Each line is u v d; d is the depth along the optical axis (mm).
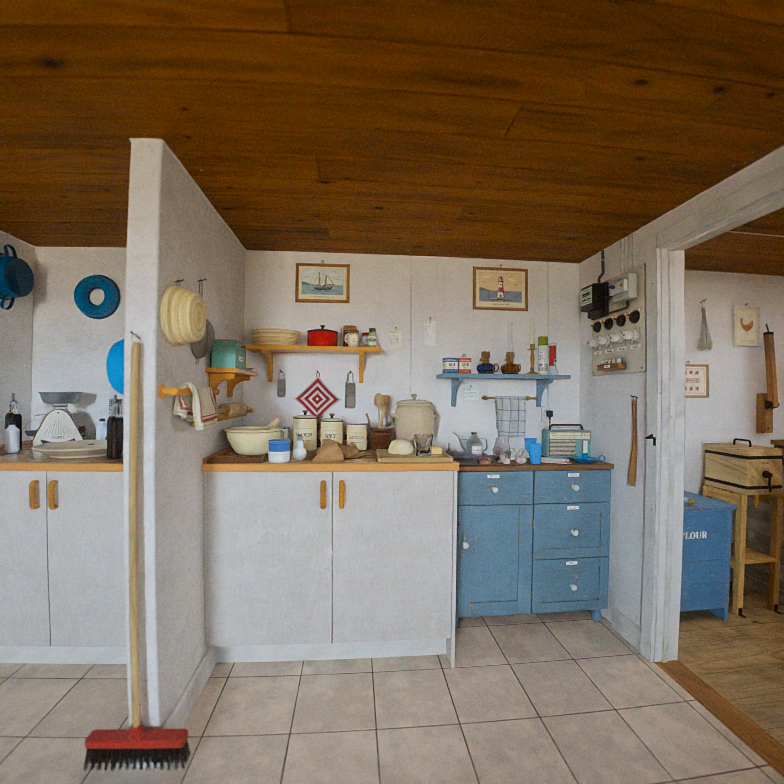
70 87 985
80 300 2081
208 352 1547
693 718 1390
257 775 1184
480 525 1963
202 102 1059
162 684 1243
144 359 1212
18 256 2000
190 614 1477
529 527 1976
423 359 2294
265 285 2219
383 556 1673
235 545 1621
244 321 2211
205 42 866
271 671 1666
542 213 1723
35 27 805
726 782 1132
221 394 1841
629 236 1926
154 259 1215
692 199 1544
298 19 814
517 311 2342
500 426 2248
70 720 1354
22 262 1926
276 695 1527
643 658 1743
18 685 1505
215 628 1612
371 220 1822
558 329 2364
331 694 1540
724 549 2020
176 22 813
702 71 918
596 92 1007
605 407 2121
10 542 1543
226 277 1891
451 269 2310
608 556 2018
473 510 1952
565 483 1993
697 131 1141
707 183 1428
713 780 1142
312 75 969
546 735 1341
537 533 1980
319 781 1170
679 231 1590
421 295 2294
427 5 781
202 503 1608
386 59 920
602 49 874
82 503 1569
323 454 1697
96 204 1641
